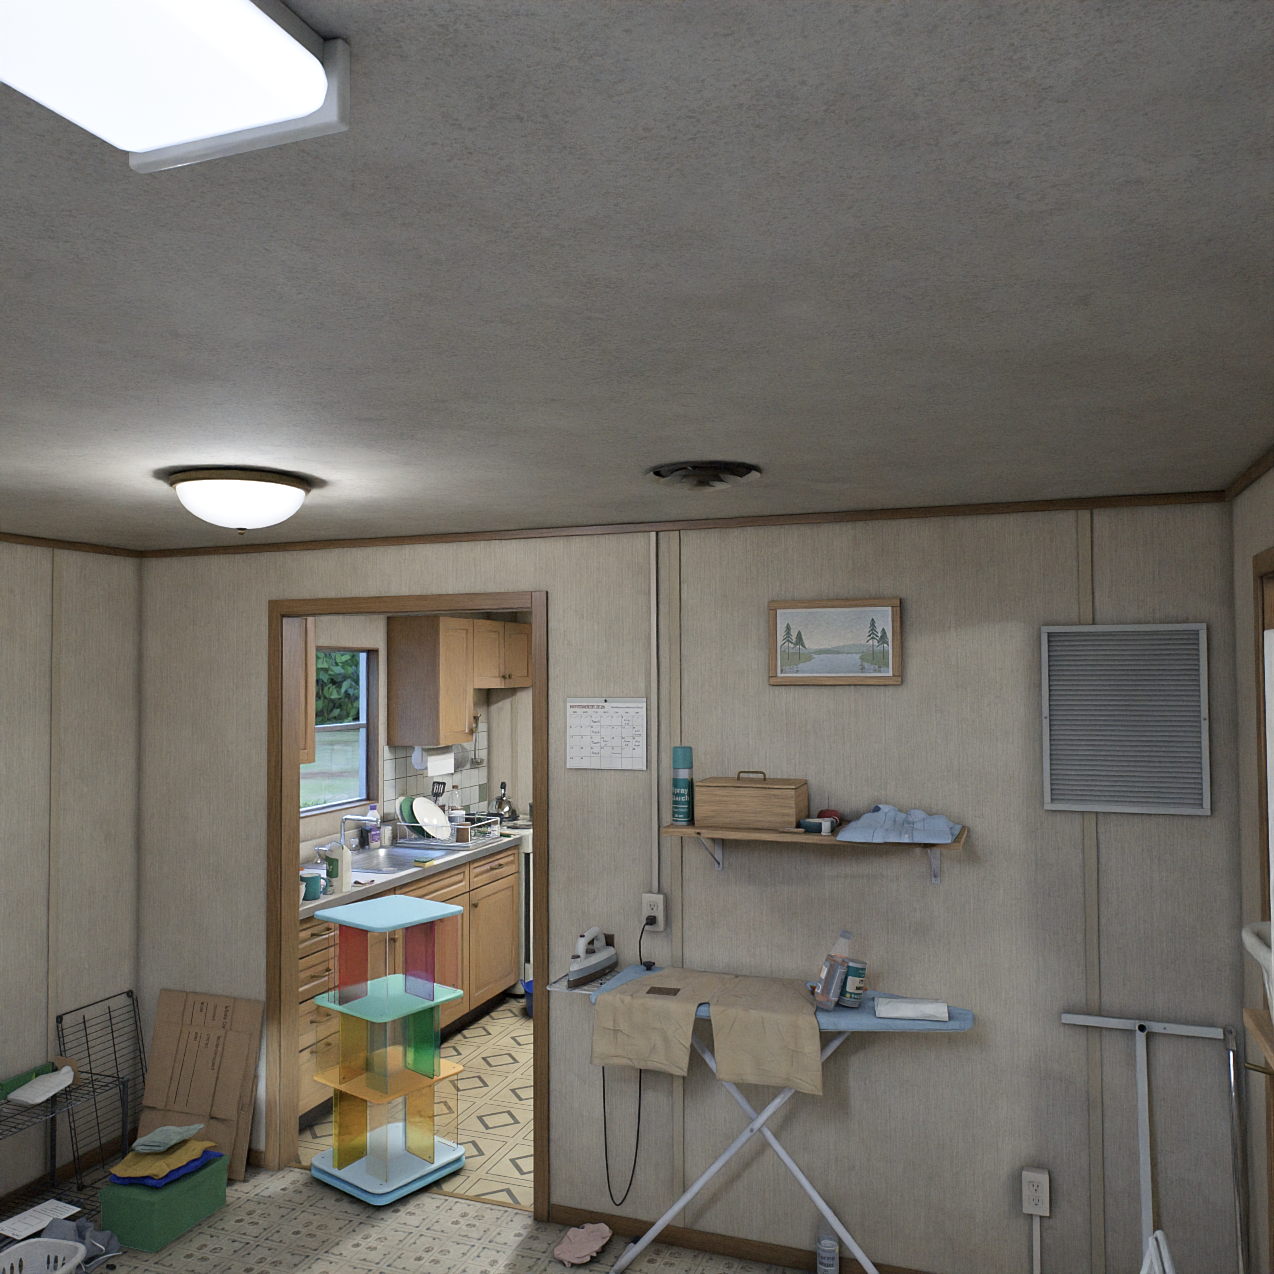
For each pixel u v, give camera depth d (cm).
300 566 395.3
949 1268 310.3
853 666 323.0
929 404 194.3
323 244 120.0
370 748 573.9
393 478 265.6
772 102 90.5
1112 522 300.9
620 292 135.8
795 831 301.2
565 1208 351.2
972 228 116.7
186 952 408.4
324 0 76.4
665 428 212.4
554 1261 329.8
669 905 342.6
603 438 221.2
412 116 92.5
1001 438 223.3
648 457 241.2
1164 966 293.2
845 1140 321.5
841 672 324.2
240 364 166.6
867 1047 320.0
